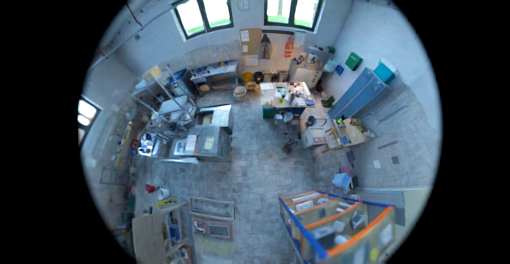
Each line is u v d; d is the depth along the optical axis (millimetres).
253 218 1416
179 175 1734
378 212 728
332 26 1367
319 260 285
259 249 1059
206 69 2338
